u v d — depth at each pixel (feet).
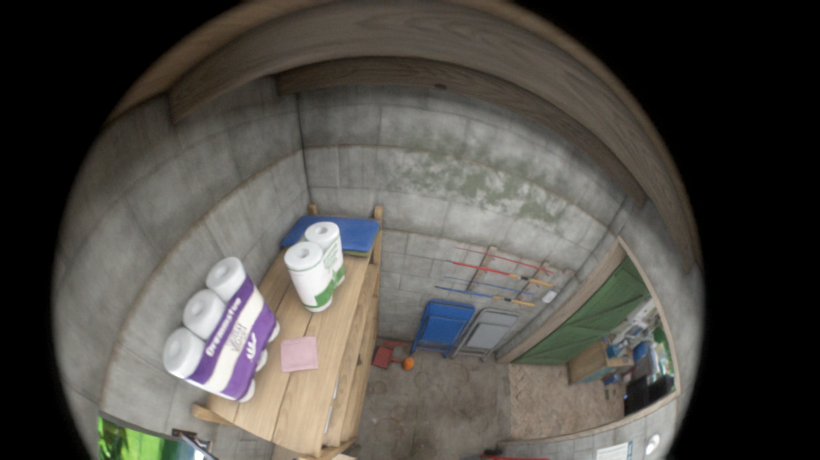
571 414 5.350
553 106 0.932
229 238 1.772
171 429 0.924
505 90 1.083
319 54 0.410
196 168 1.017
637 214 1.175
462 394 6.502
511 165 2.264
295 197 2.966
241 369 1.477
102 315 0.384
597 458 1.274
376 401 6.384
